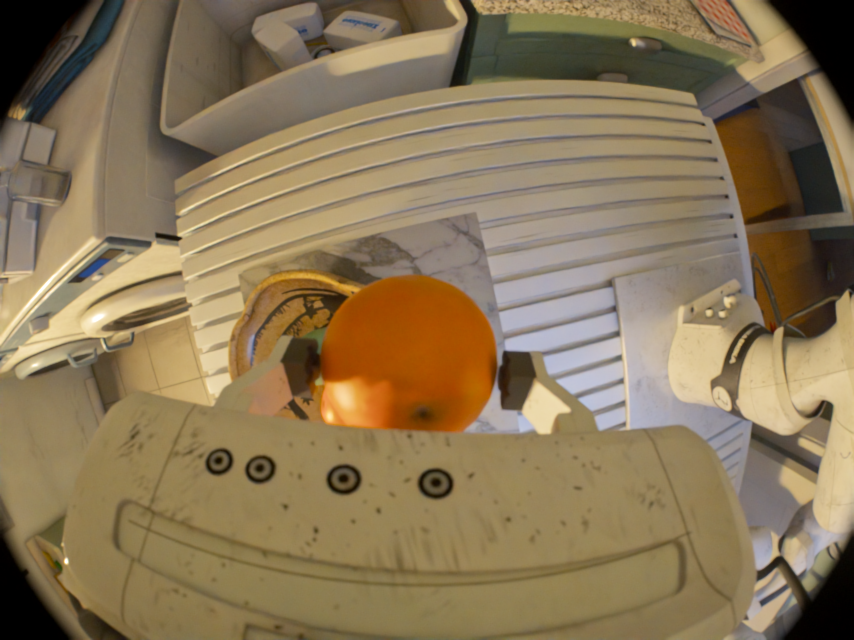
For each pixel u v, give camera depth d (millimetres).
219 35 517
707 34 311
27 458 654
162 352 1293
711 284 413
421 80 502
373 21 576
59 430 942
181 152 489
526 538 64
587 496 72
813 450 440
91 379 1279
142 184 380
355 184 411
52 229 277
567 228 416
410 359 109
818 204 1027
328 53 652
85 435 1128
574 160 417
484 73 568
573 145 403
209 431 80
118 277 462
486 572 59
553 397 111
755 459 617
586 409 105
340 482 73
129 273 475
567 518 68
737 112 777
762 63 319
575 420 101
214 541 58
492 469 79
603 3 315
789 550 212
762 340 270
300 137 403
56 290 324
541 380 117
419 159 419
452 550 62
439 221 413
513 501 72
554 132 401
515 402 126
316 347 132
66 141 260
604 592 53
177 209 411
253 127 486
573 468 79
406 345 110
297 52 548
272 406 119
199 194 410
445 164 408
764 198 1192
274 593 52
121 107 298
